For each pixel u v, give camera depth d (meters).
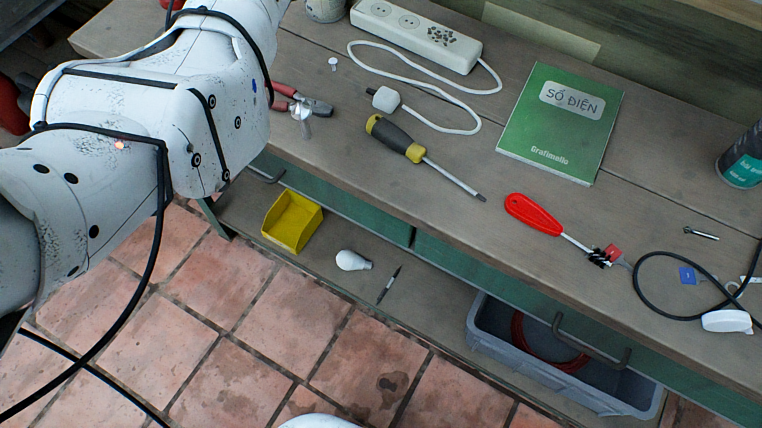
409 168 0.753
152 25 0.896
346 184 0.749
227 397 1.401
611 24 0.807
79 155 0.293
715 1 0.681
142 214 0.330
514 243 0.695
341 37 0.883
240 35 0.431
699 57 0.773
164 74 0.355
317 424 1.019
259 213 1.495
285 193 1.448
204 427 1.364
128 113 0.332
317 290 1.550
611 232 0.703
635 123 0.795
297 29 0.892
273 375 1.429
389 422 1.371
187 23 0.428
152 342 1.472
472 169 0.752
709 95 0.815
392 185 0.739
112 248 0.312
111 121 0.324
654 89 0.859
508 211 0.706
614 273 0.674
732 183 0.734
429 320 1.343
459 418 1.376
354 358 1.452
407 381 1.422
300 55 0.861
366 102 0.813
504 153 0.762
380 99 0.785
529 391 1.258
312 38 0.881
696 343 0.630
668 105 0.812
